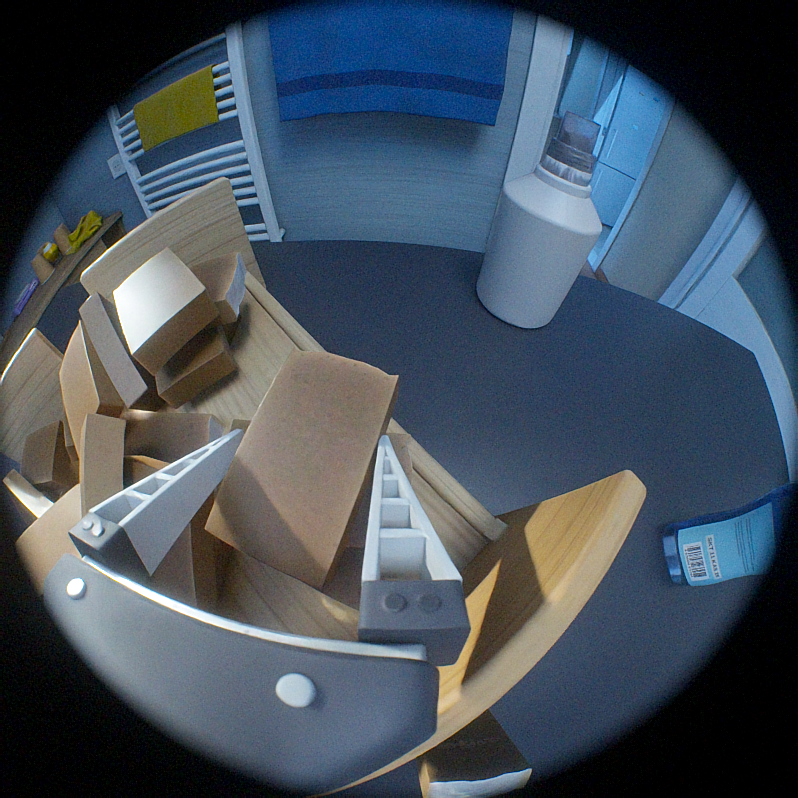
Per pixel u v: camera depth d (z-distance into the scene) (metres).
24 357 0.105
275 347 0.223
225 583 0.142
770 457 0.221
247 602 0.138
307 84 0.349
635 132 1.189
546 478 0.226
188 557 0.101
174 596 0.096
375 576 0.054
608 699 0.118
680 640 0.131
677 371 0.290
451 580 0.053
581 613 0.170
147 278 0.144
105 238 0.686
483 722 0.110
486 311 0.309
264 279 0.328
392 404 0.142
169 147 0.469
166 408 0.195
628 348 0.300
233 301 0.175
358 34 0.244
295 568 0.097
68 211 0.492
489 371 0.273
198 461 0.096
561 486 0.223
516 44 0.257
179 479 0.082
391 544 0.068
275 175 0.640
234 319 0.178
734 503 0.197
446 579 0.053
